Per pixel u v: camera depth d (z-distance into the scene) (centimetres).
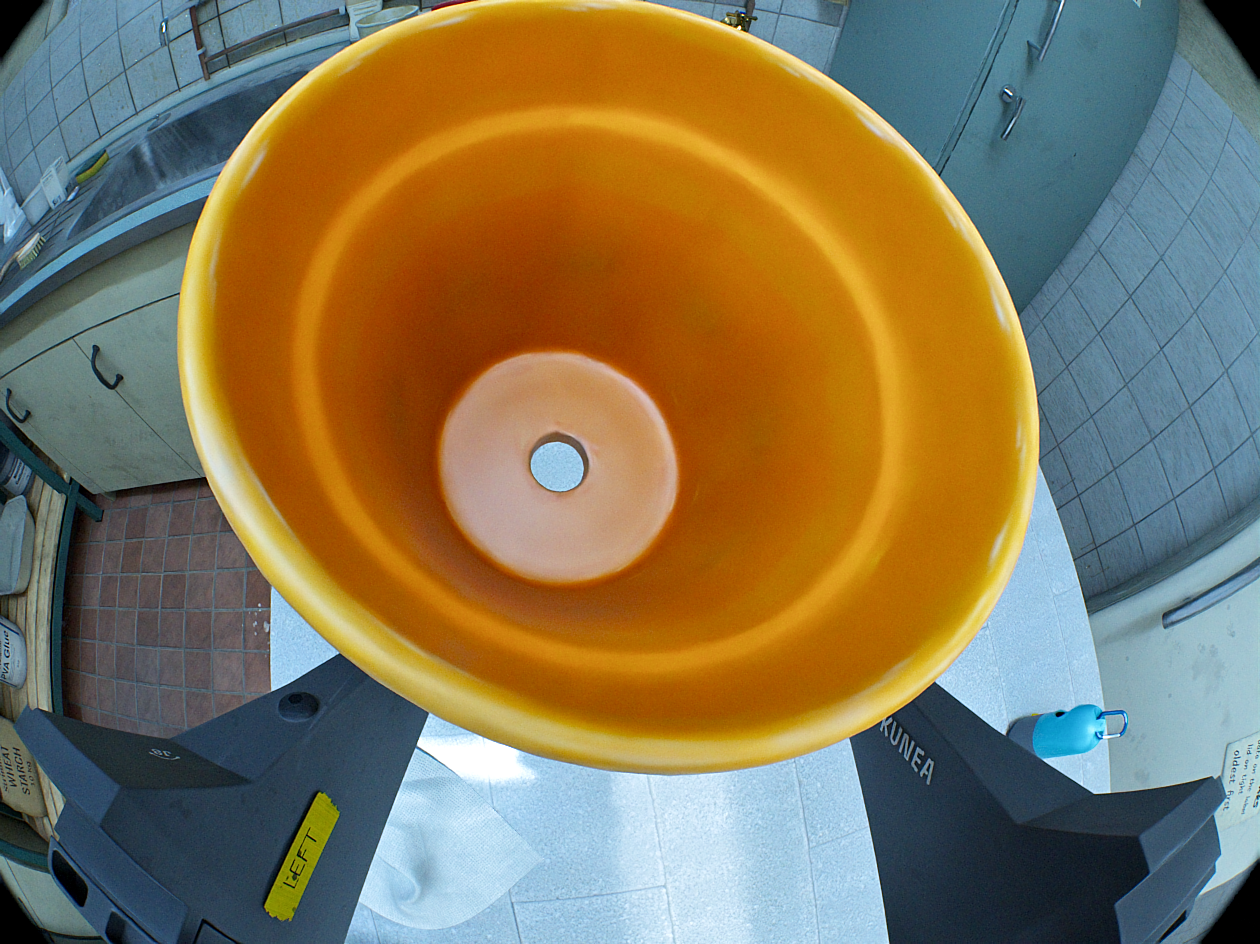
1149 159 58.5
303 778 5.4
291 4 61.7
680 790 36.2
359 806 6.6
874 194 10.7
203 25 54.2
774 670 7.4
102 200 55.9
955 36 57.1
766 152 11.8
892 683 5.5
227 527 117.1
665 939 30.2
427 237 11.5
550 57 9.6
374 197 9.2
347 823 6.2
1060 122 60.0
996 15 45.3
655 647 8.7
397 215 10.1
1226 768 18.7
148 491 118.0
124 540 110.3
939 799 5.8
